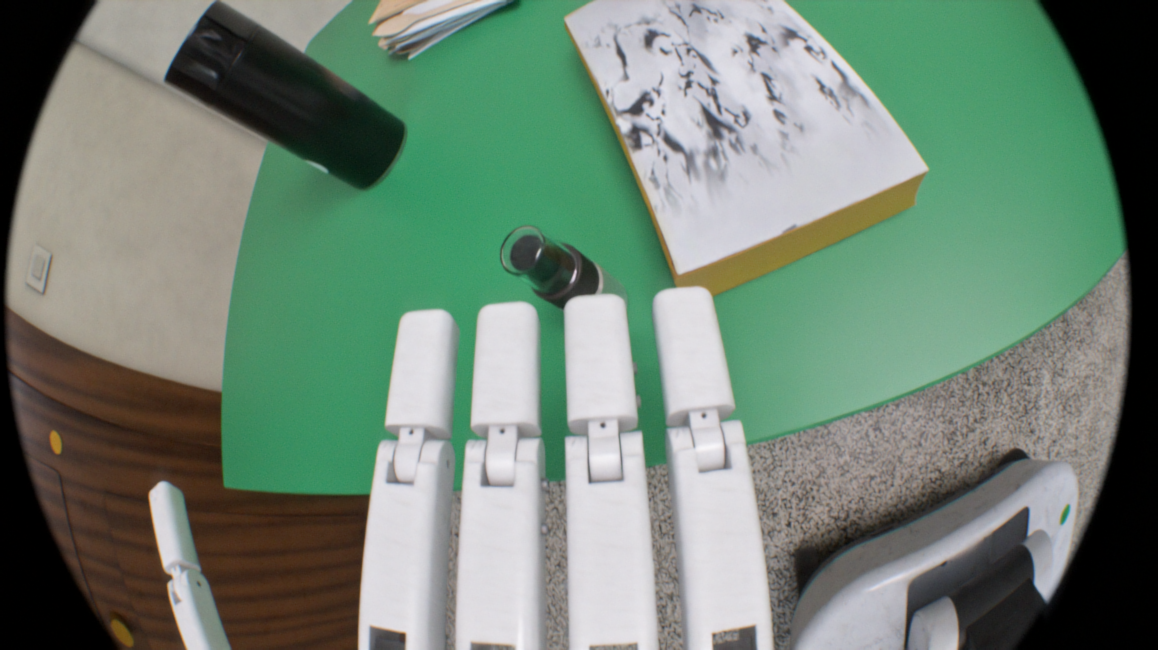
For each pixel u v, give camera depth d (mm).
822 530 659
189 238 692
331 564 815
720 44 164
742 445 77
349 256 301
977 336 112
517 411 87
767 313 158
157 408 532
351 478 244
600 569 66
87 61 275
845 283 145
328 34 560
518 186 235
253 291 393
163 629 317
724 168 149
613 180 206
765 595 59
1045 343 467
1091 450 257
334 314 292
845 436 690
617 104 181
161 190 624
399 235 275
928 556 300
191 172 707
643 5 191
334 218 330
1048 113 86
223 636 60
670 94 169
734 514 69
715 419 83
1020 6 78
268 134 230
